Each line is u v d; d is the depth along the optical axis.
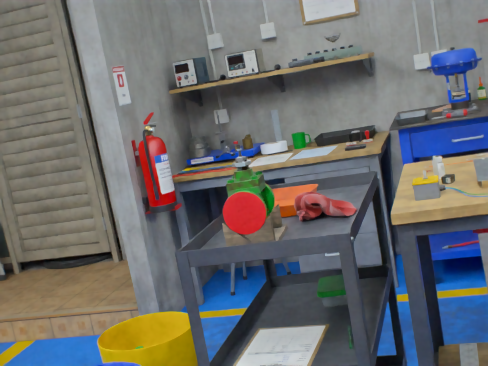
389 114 4.316
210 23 4.478
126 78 3.826
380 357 2.639
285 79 4.432
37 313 4.103
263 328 2.282
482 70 4.129
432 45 4.170
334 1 4.246
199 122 4.635
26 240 5.116
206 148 4.330
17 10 4.756
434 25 4.125
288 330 2.225
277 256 1.807
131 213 3.760
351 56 4.168
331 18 4.272
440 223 1.804
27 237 5.108
